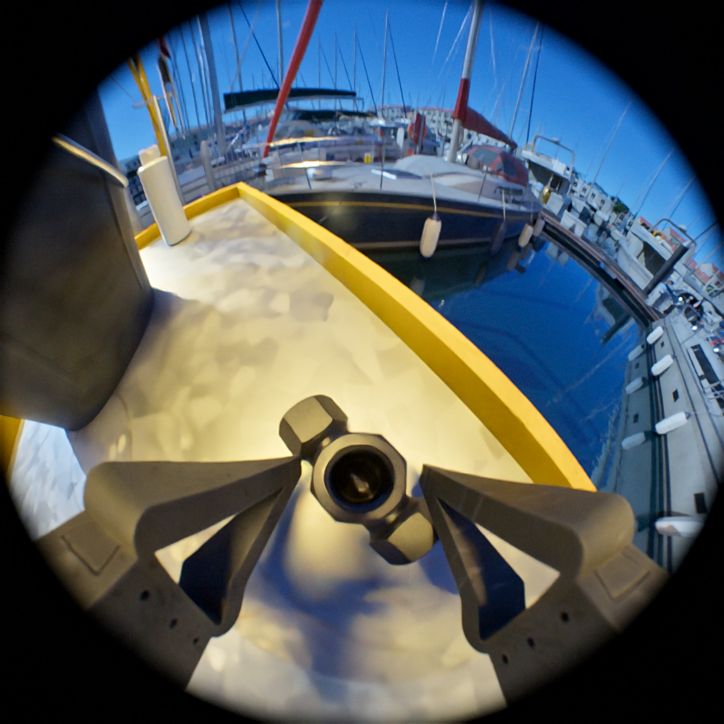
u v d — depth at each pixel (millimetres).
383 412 123
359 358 141
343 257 156
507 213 2836
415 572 74
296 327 153
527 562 68
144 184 140
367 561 78
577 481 70
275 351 142
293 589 66
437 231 2465
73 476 60
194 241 240
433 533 65
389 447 68
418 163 3086
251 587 63
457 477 62
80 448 75
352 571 75
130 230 109
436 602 62
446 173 2807
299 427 87
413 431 117
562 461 78
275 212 221
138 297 134
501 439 110
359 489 94
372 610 61
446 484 64
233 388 126
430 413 123
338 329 154
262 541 50
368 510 57
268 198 245
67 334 57
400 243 3097
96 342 86
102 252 73
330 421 90
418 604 62
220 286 179
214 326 152
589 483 68
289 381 131
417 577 73
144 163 120
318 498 58
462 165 2997
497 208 2624
